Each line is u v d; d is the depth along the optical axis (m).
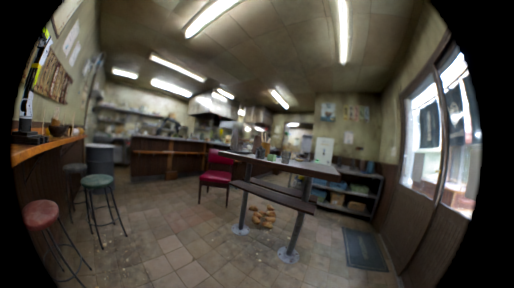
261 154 0.907
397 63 0.796
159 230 0.988
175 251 0.801
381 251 0.706
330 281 0.576
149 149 2.089
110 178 0.704
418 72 0.471
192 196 1.910
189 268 0.675
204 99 3.209
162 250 0.766
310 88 2.289
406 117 0.904
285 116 4.236
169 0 0.650
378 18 0.454
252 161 0.912
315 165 0.915
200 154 3.113
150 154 2.114
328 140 1.965
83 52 0.529
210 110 3.034
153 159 2.172
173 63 1.832
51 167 0.342
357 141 1.891
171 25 1.002
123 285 0.319
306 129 6.470
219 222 1.361
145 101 3.088
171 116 3.677
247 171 1.234
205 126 4.339
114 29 0.757
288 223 1.475
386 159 1.339
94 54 0.837
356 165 1.883
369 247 0.829
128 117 2.762
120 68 1.741
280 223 1.469
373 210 1.303
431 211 0.298
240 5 0.799
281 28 1.036
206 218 1.395
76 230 0.428
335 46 1.065
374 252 0.731
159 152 2.161
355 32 0.758
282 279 0.665
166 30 1.068
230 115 3.649
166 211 1.341
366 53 0.955
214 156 2.124
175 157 2.566
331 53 1.209
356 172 1.550
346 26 0.718
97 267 0.306
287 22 0.937
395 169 1.040
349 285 0.481
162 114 3.602
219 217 1.469
